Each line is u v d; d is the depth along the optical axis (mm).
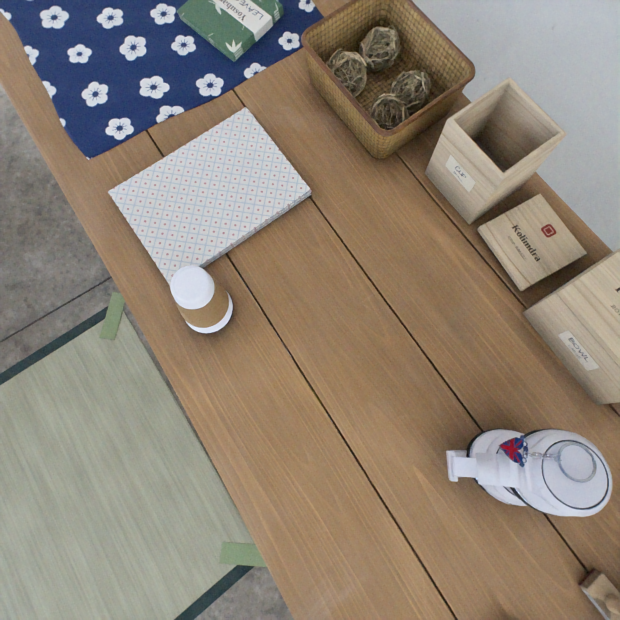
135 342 1287
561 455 368
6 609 1094
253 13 662
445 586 453
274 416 503
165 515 1150
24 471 1186
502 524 469
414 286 549
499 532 467
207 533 1136
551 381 513
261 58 657
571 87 618
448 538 465
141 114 628
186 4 667
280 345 528
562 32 587
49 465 1189
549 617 445
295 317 538
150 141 616
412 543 464
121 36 669
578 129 646
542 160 528
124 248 568
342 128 621
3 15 681
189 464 1185
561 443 375
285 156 608
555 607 448
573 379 514
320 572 457
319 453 490
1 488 1174
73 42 666
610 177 647
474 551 462
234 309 542
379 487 480
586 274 460
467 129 549
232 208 571
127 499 1162
